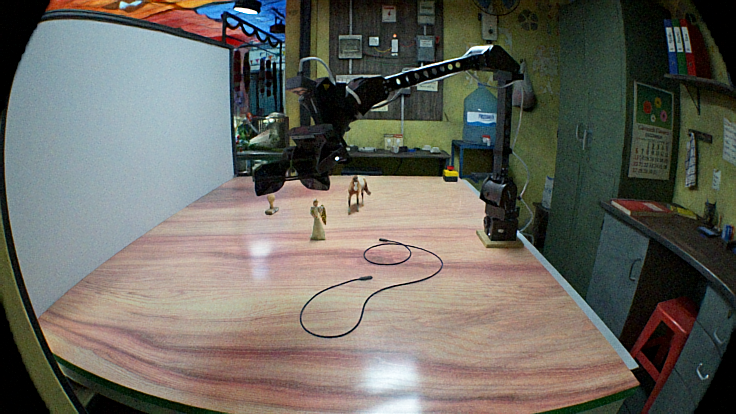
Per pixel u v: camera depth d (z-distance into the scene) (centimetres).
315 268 93.1
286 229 120.8
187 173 146.5
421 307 75.3
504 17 237.3
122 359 51.3
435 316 71.8
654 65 132.1
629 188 151.8
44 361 29.1
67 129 69.5
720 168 105.9
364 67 252.0
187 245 105.1
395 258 99.4
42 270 59.3
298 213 137.7
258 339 63.3
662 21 123.1
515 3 233.2
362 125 265.8
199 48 146.0
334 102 70.2
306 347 61.9
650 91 136.1
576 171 196.9
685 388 70.6
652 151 145.1
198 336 62.2
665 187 150.6
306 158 73.2
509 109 96.8
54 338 49.7
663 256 116.4
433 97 257.0
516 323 67.7
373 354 60.4
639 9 123.5
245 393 49.3
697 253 86.1
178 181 138.6
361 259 98.8
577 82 186.8
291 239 112.2
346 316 72.1
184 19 467.8
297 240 111.5
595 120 171.4
